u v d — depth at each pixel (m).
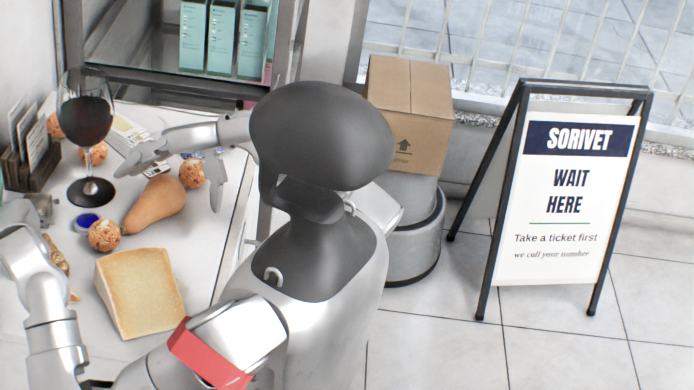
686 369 2.331
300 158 0.744
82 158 1.331
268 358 0.843
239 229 1.286
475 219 2.764
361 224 0.912
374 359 2.218
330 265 0.834
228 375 0.771
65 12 1.508
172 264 1.200
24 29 1.373
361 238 0.880
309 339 0.821
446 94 2.207
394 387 2.150
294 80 2.374
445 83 2.254
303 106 0.747
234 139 1.155
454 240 2.662
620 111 2.234
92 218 1.234
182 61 1.610
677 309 2.538
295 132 0.742
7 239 0.845
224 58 1.602
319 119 0.738
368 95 2.146
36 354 0.817
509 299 2.476
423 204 2.348
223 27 1.559
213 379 0.771
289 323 0.808
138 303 1.100
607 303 2.519
